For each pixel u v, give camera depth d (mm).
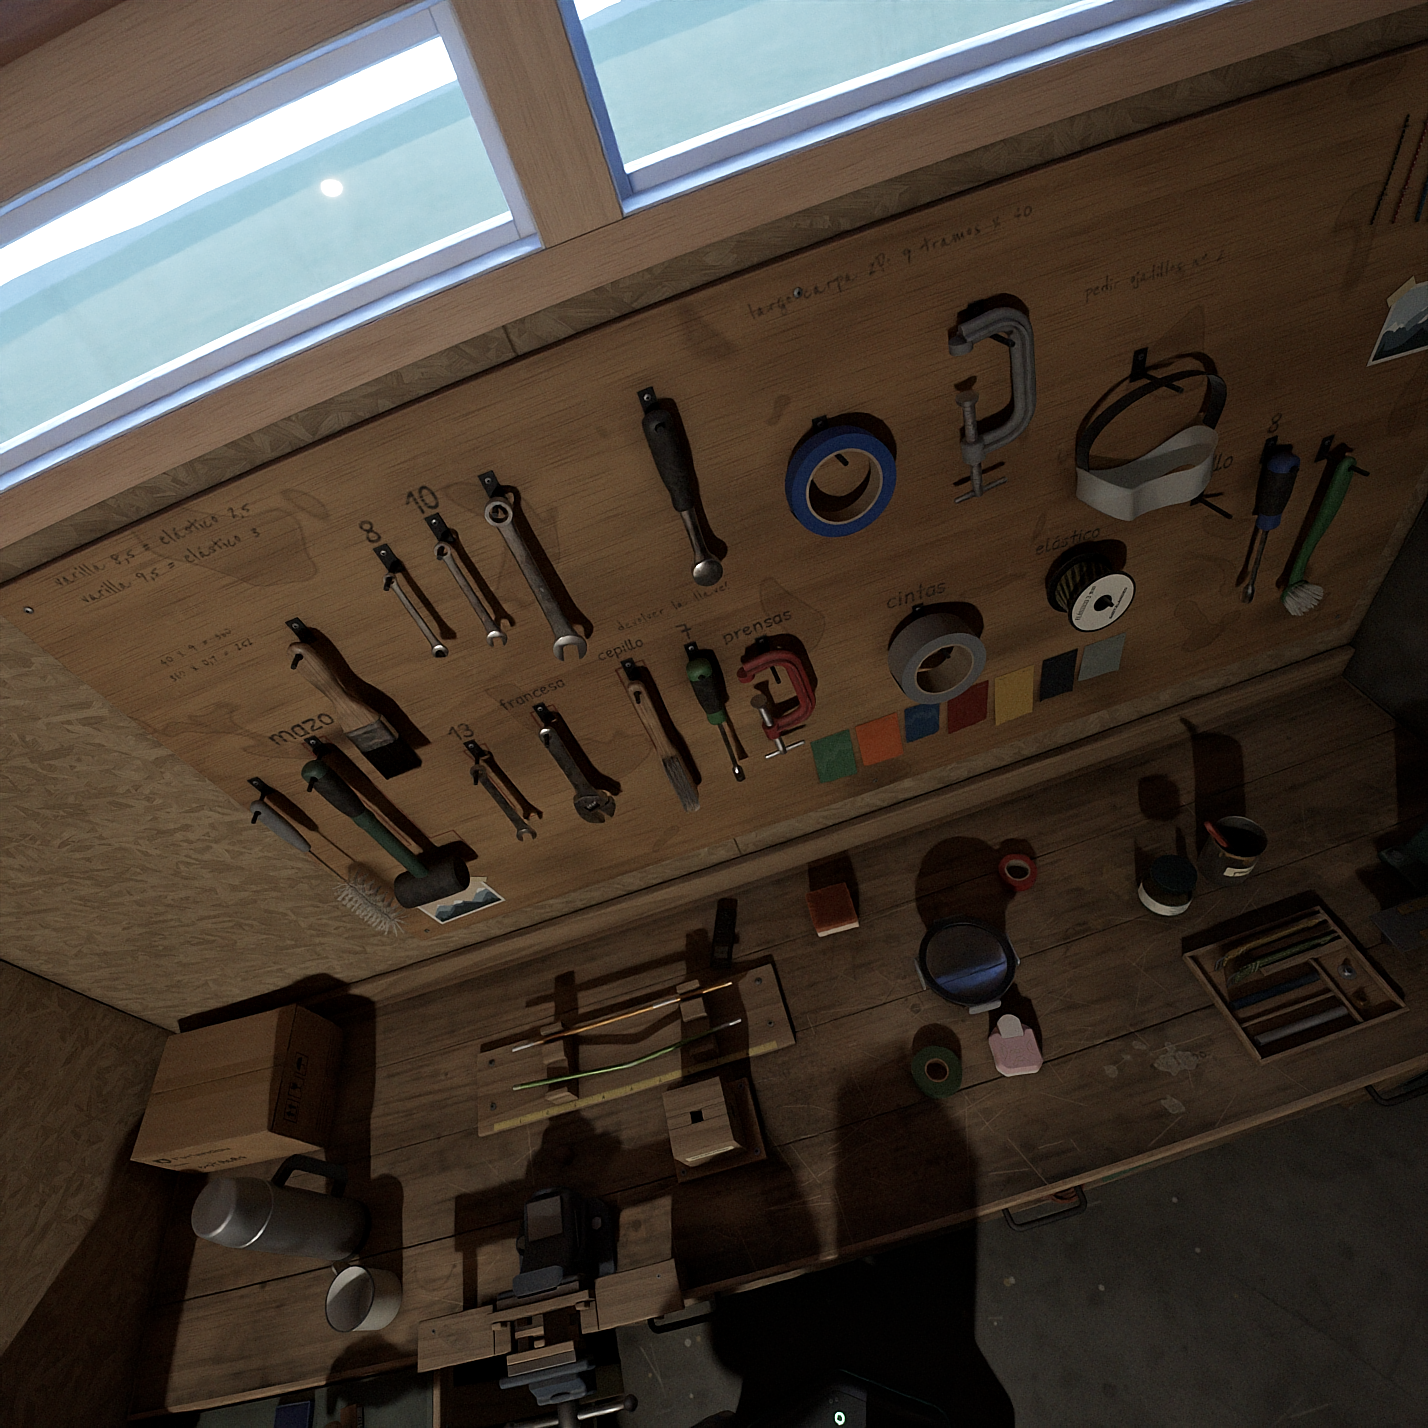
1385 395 826
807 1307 1571
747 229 597
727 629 892
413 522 710
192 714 820
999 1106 988
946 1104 1010
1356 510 959
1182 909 1057
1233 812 1158
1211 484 875
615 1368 1561
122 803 921
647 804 1111
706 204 577
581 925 1334
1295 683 1243
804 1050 1117
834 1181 987
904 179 593
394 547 725
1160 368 746
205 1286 1120
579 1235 988
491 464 685
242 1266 1127
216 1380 1021
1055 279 659
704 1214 1005
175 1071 1244
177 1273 1146
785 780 1137
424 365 627
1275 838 1110
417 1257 1068
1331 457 860
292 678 813
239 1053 1232
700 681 886
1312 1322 1307
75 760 855
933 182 599
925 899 1221
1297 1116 1408
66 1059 1152
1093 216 623
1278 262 683
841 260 614
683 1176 1032
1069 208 615
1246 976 994
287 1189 999
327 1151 1221
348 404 637
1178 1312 1381
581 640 808
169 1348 1068
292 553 706
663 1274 887
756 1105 1084
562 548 766
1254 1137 1530
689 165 614
